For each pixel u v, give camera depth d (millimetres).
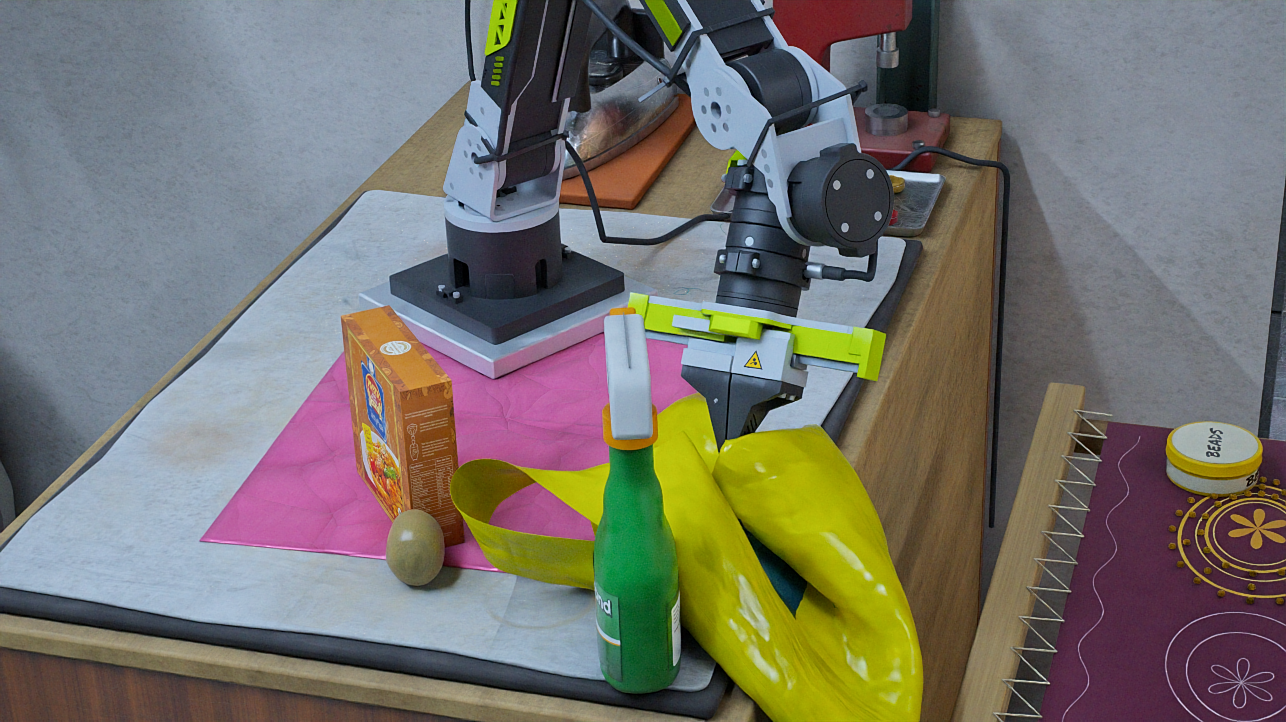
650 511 1351
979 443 2380
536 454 1661
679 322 1523
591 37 2143
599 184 2127
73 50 2593
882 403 1752
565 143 1891
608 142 2173
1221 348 2347
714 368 1504
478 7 2418
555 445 1672
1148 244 2318
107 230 2695
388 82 2492
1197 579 1672
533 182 1841
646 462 1346
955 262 2063
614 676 1385
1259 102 2217
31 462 2898
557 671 1417
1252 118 2227
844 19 2141
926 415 1989
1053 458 1823
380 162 2542
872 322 1848
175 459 1674
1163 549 1718
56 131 2652
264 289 1944
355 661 1451
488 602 1488
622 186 2121
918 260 1980
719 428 1509
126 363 2779
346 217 2067
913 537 1990
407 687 1433
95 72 2598
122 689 1509
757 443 1500
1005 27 2257
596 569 1374
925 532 2060
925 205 2080
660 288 1910
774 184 1457
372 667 1450
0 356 2833
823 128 1477
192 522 1592
